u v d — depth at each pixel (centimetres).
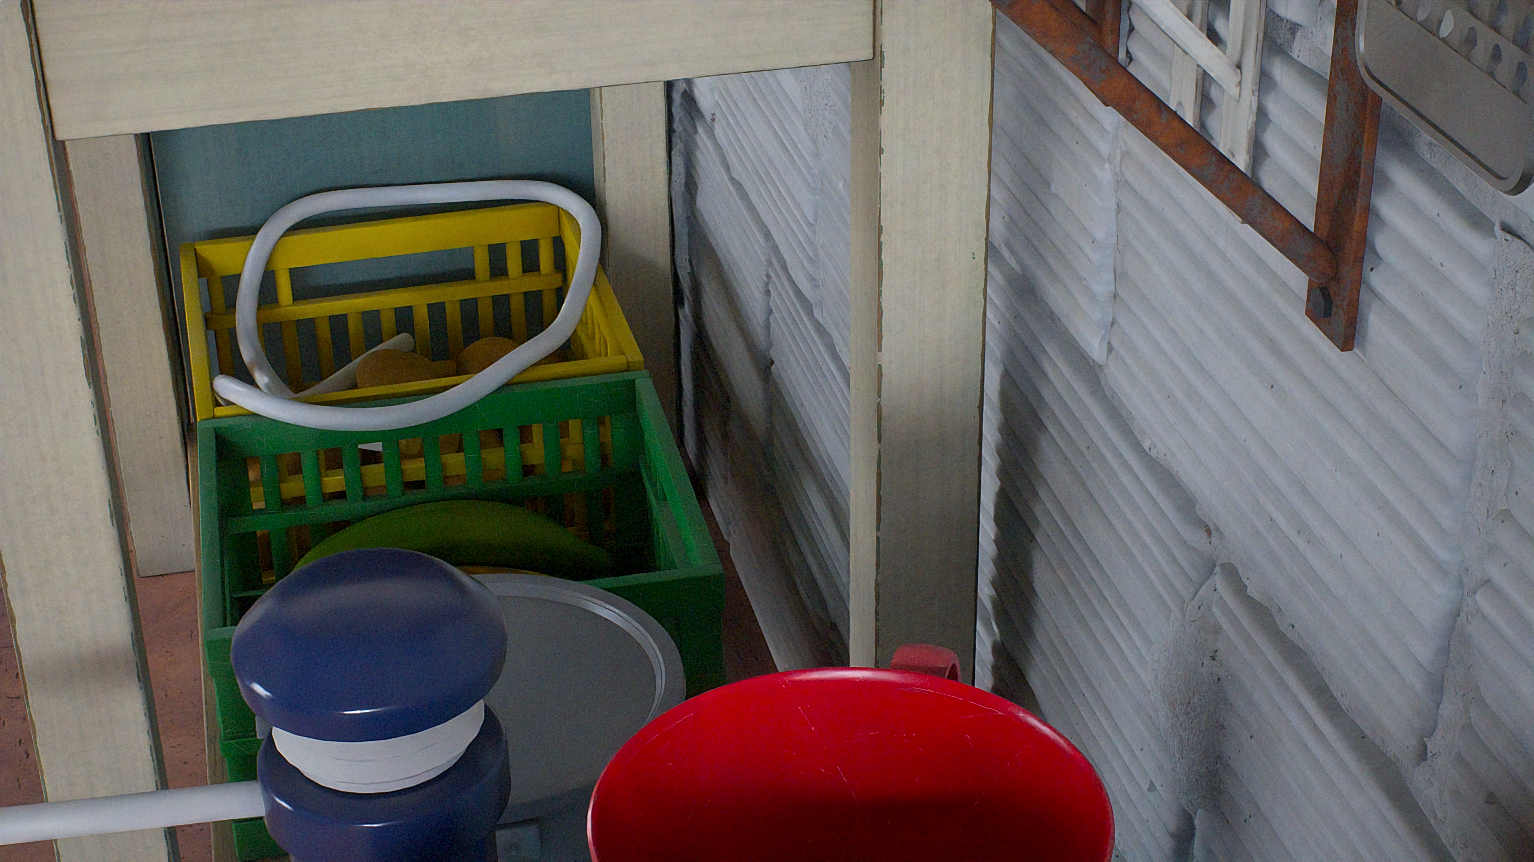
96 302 194.9
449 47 105.8
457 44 105.8
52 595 113.1
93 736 117.2
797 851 78.8
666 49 108.1
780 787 77.8
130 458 202.0
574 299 185.1
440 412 170.7
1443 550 79.5
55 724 116.4
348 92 105.7
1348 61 79.8
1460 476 78.0
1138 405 105.5
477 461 177.0
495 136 207.2
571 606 145.4
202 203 204.1
